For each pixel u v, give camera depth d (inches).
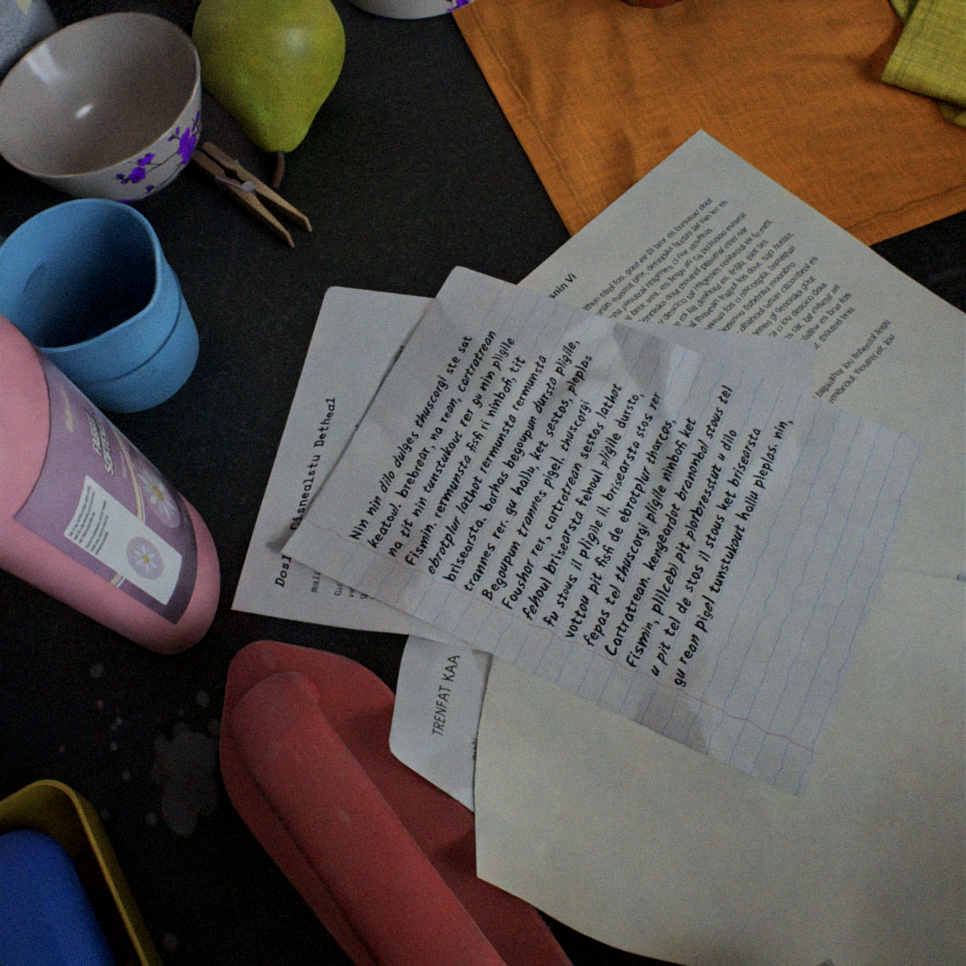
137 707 13.97
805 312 15.82
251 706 10.89
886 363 15.35
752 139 17.33
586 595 14.10
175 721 13.85
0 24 16.75
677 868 12.56
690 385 15.36
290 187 17.63
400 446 15.30
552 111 17.87
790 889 12.38
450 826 11.71
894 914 12.11
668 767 13.12
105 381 14.58
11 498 9.10
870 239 16.31
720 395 15.25
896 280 15.97
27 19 17.45
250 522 15.02
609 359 15.63
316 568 14.47
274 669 12.64
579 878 12.25
